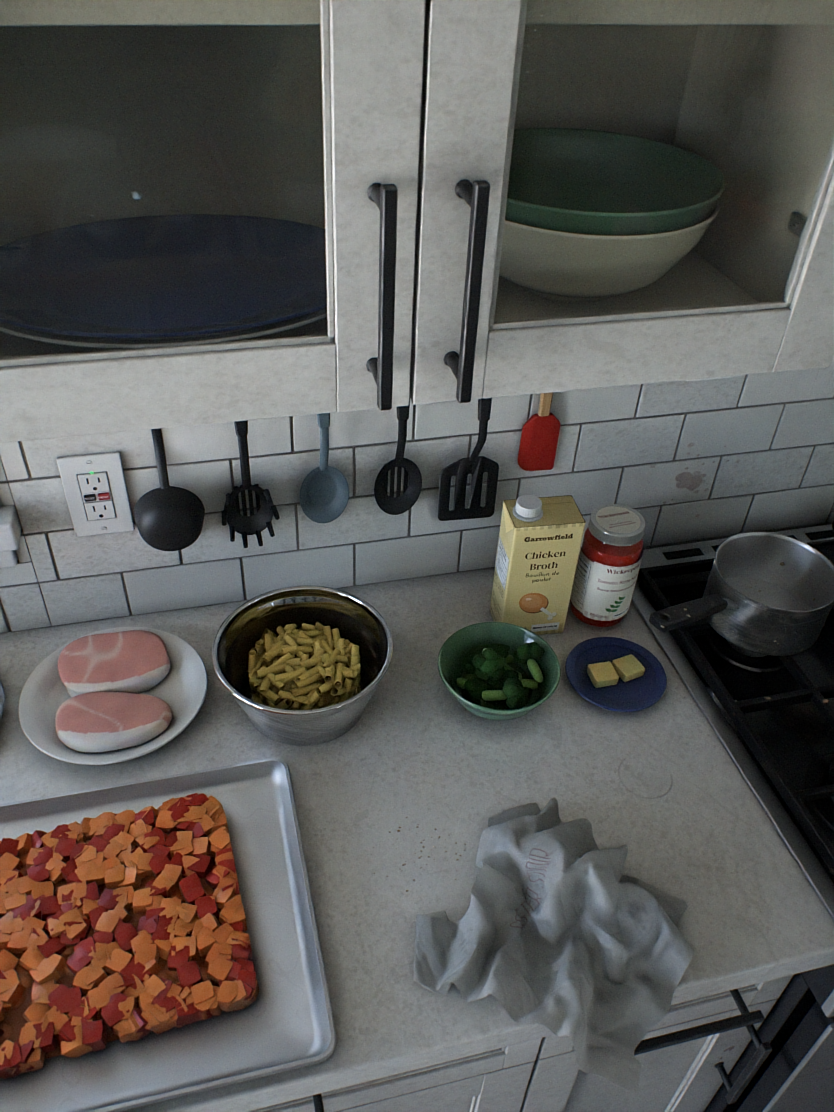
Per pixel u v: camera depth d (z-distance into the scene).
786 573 1.262
